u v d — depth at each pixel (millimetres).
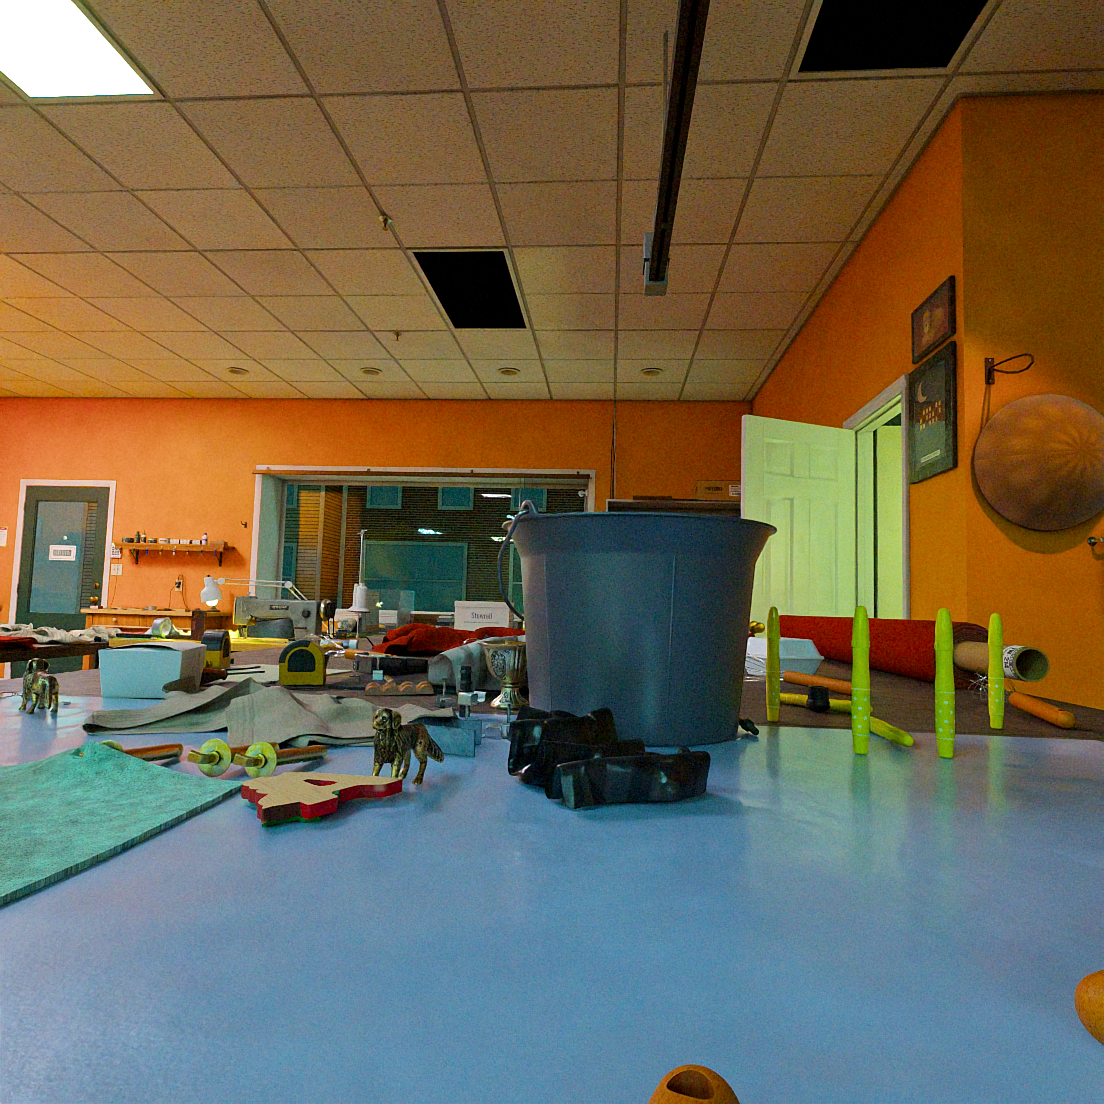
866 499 3931
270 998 243
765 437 3706
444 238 3946
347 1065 209
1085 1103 203
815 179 3309
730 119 2923
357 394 6993
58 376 6695
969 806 519
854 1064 217
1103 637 2567
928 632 1457
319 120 3005
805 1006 248
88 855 359
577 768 481
